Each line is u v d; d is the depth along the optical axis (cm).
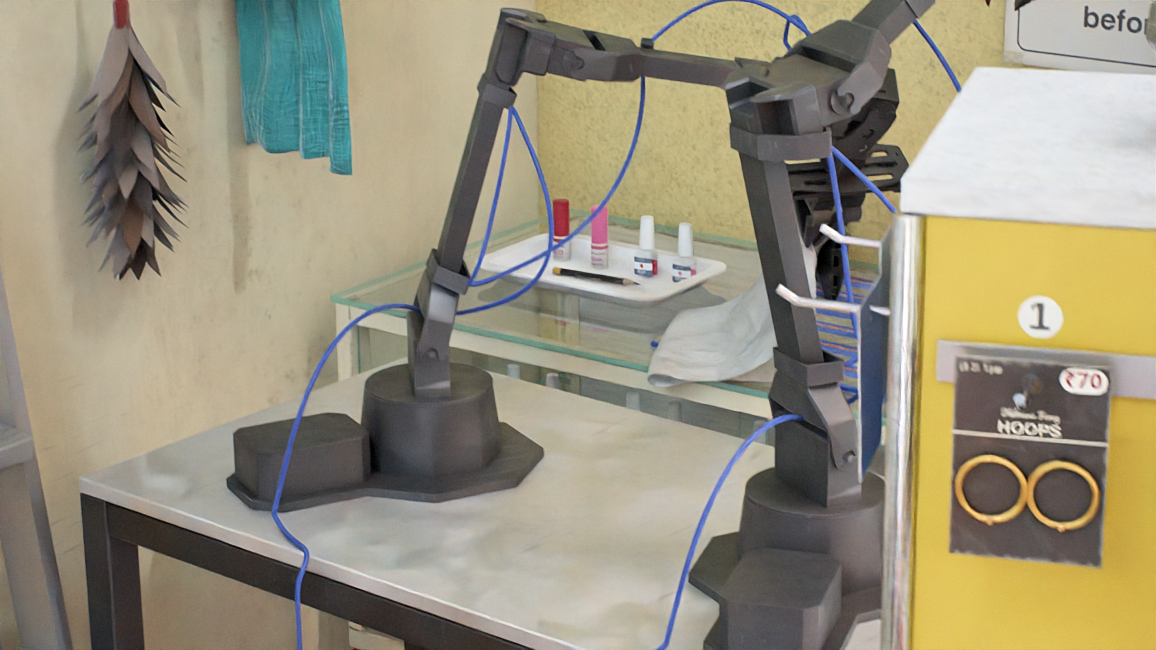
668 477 250.7
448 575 228.9
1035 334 122.8
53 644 256.6
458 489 245.8
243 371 295.1
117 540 252.8
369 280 310.4
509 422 265.7
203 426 291.3
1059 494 122.6
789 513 220.2
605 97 324.7
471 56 318.8
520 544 235.3
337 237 304.3
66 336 271.8
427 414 247.2
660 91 319.5
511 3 323.4
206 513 243.1
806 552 219.1
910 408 125.2
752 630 210.0
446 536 237.3
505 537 236.9
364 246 308.6
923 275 123.8
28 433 252.7
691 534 237.2
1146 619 125.6
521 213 332.7
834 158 256.0
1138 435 123.0
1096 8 282.0
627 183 326.1
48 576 255.1
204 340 289.0
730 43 311.7
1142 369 121.6
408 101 310.5
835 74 210.9
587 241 310.0
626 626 218.4
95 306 274.5
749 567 216.2
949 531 124.7
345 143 274.6
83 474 277.4
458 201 245.7
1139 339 121.6
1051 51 286.5
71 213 269.4
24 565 256.1
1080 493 122.3
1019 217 121.2
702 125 317.1
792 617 208.7
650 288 298.1
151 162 263.1
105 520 251.3
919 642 129.2
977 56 292.7
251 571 239.3
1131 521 124.3
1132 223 119.8
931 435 125.8
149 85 266.2
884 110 248.2
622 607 222.0
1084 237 120.9
